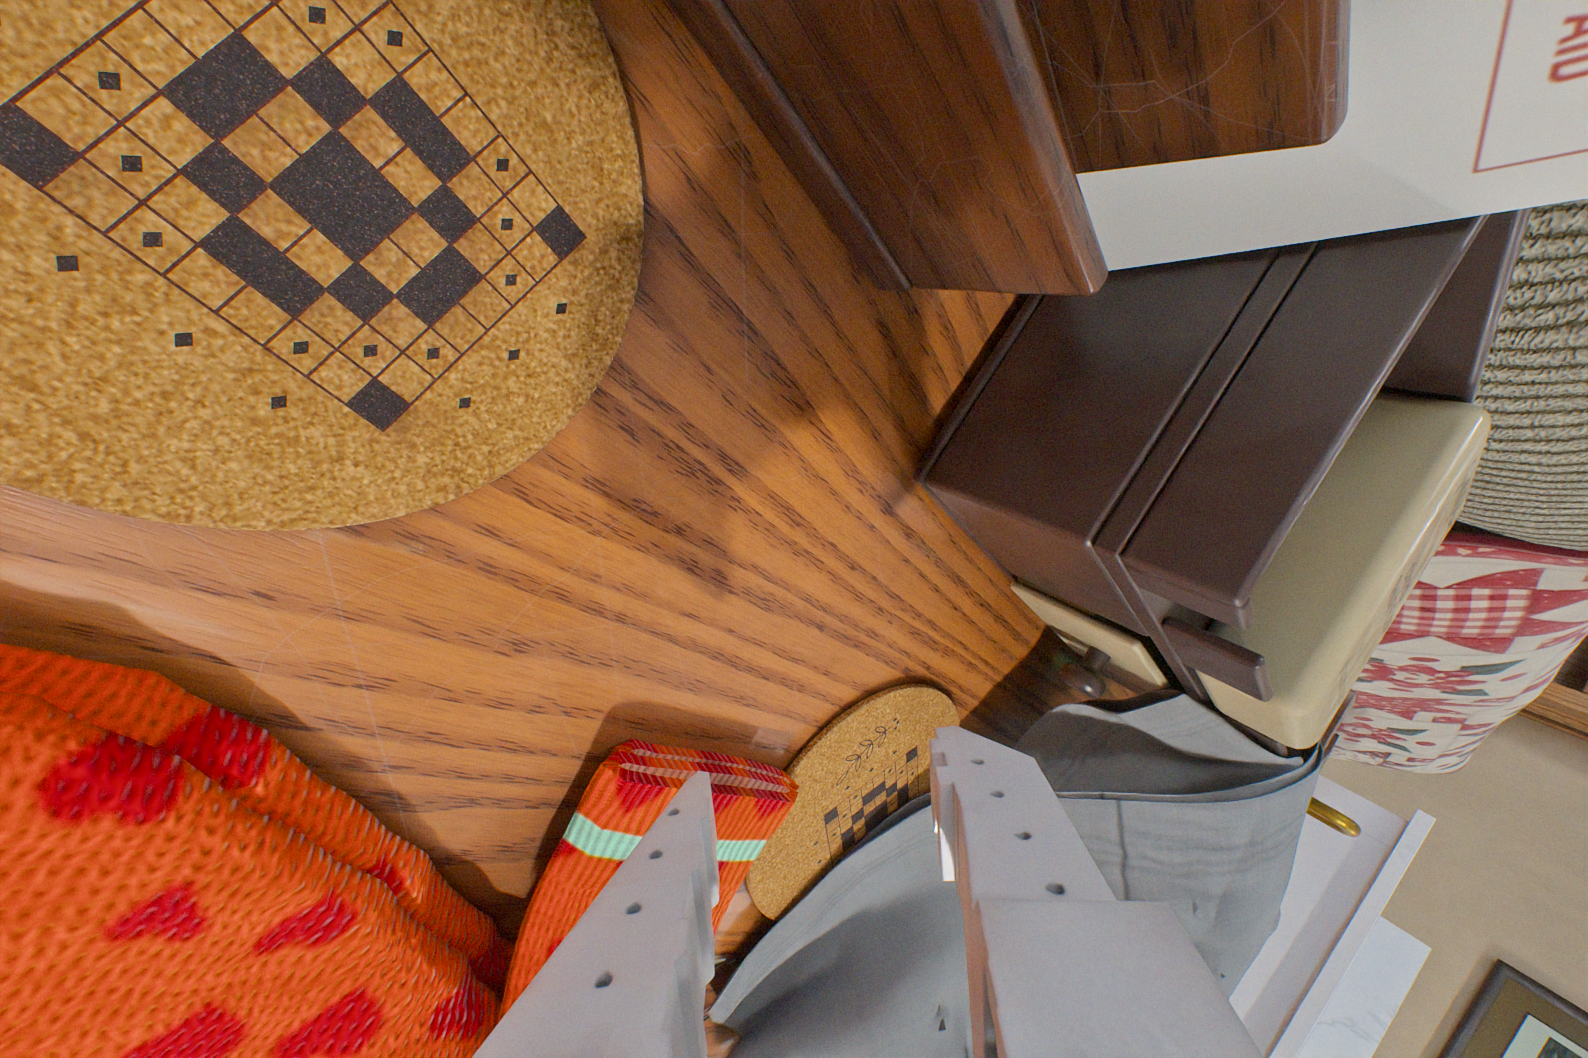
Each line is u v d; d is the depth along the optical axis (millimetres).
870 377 147
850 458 153
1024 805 85
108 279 68
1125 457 126
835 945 230
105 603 81
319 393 83
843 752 192
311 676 99
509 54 82
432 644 108
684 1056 65
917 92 81
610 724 138
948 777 94
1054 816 82
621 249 99
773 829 163
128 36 63
